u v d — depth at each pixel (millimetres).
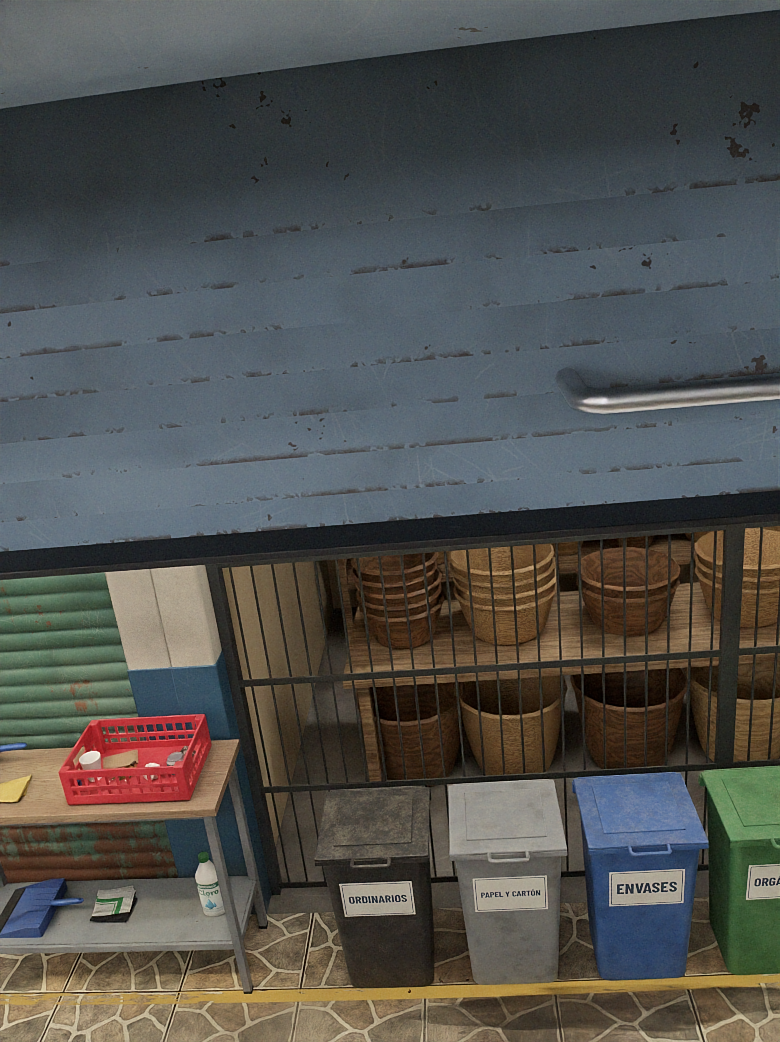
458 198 423
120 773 2786
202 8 238
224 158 422
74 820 2818
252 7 239
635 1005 2880
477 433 471
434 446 476
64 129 422
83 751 3145
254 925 3393
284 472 487
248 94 411
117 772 2785
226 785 2914
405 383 462
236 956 3028
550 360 453
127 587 2945
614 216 422
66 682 3252
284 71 407
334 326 452
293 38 257
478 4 244
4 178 432
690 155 409
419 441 474
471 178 419
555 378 456
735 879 2774
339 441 477
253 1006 3042
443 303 443
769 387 392
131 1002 3107
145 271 445
